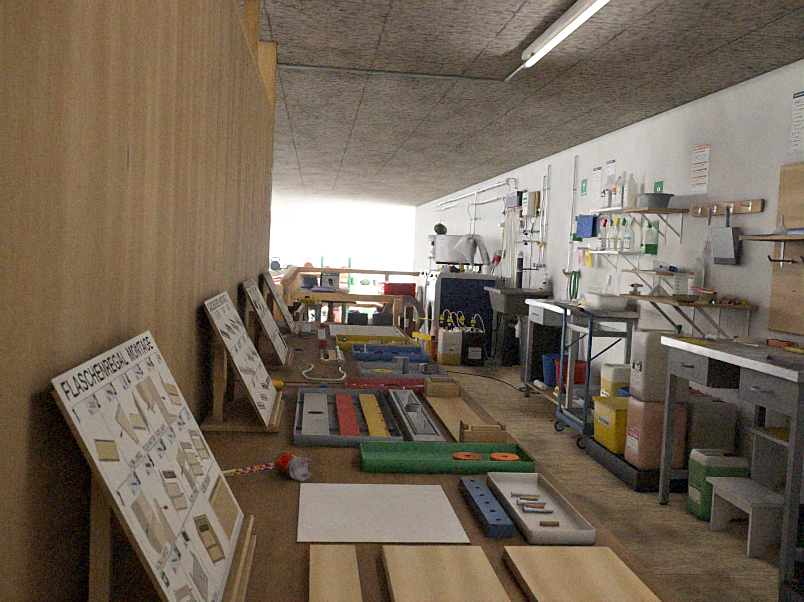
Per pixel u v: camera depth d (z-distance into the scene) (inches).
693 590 122.86
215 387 70.23
